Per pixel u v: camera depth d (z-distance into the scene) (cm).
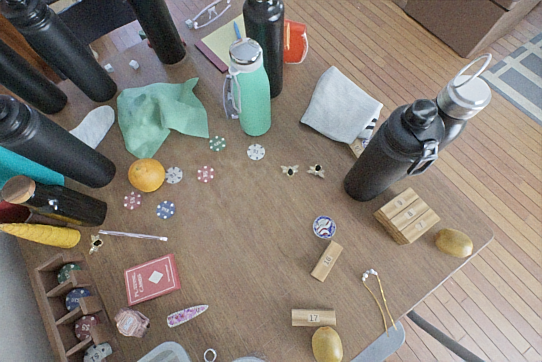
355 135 56.0
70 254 48.8
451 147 135.8
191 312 46.9
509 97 143.9
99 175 53.9
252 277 49.3
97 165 52.5
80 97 66.9
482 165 131.4
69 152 45.6
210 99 64.5
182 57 67.2
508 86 146.5
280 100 63.3
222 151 59.2
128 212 55.2
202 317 47.3
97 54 173.0
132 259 51.6
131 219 54.6
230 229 52.7
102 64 70.6
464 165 131.9
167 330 46.8
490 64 153.2
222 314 47.3
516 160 131.4
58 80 166.0
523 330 105.7
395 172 37.7
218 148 59.1
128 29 179.8
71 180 58.6
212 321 47.0
